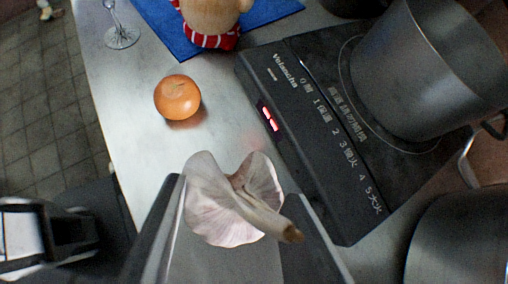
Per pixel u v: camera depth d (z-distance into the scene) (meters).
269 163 0.109
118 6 0.358
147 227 0.060
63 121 1.147
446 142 0.261
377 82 0.225
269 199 0.102
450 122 0.186
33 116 1.139
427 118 0.198
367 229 0.220
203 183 0.096
